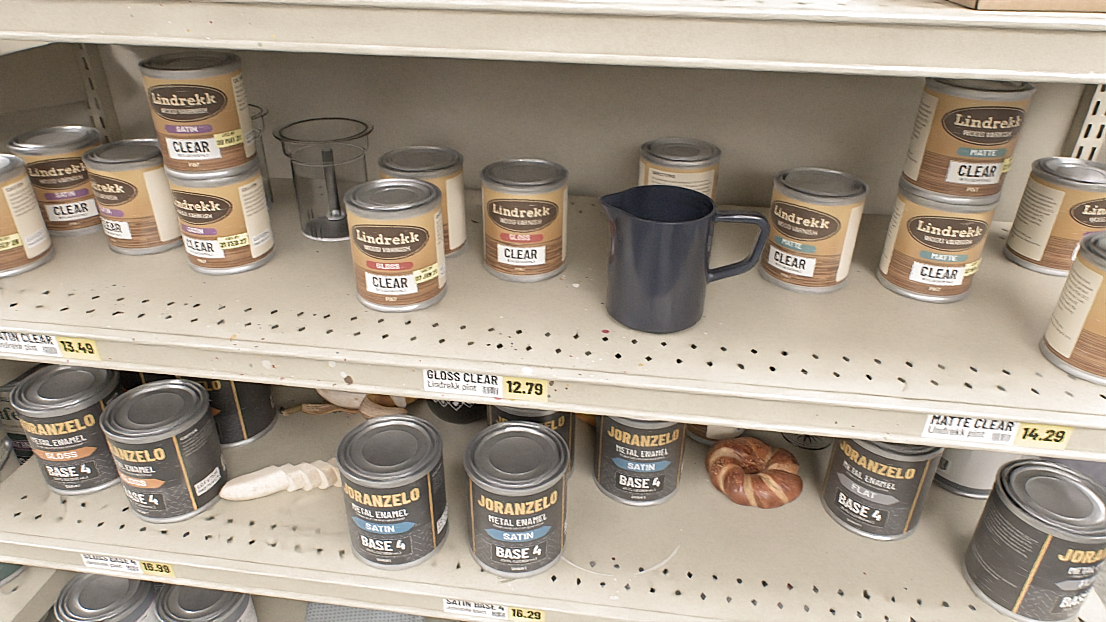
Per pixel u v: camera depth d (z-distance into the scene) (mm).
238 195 718
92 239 816
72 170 794
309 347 633
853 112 876
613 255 645
